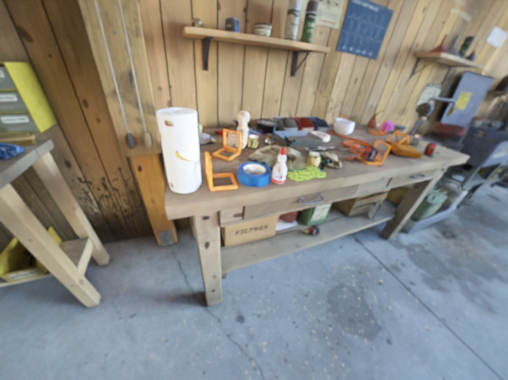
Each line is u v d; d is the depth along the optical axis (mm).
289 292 1169
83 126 923
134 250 1348
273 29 983
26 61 715
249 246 1134
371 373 833
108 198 1189
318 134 1178
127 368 797
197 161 559
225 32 786
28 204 1023
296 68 1114
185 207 539
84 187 1092
